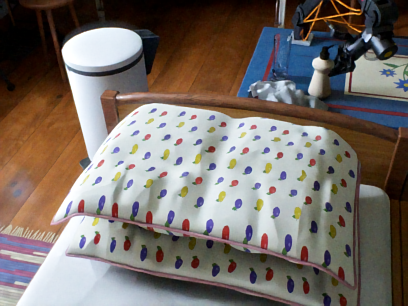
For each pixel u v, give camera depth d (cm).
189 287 115.9
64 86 276.2
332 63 153.4
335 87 165.3
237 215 100.3
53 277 119.9
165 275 111.6
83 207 107.4
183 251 112.9
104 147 120.2
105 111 156.0
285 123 123.4
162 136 117.5
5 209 205.1
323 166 110.4
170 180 108.3
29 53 280.4
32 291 117.5
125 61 178.5
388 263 121.2
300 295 104.1
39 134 243.3
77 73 180.0
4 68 294.7
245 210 100.5
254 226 99.0
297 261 96.0
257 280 107.4
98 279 118.6
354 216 108.8
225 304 111.9
